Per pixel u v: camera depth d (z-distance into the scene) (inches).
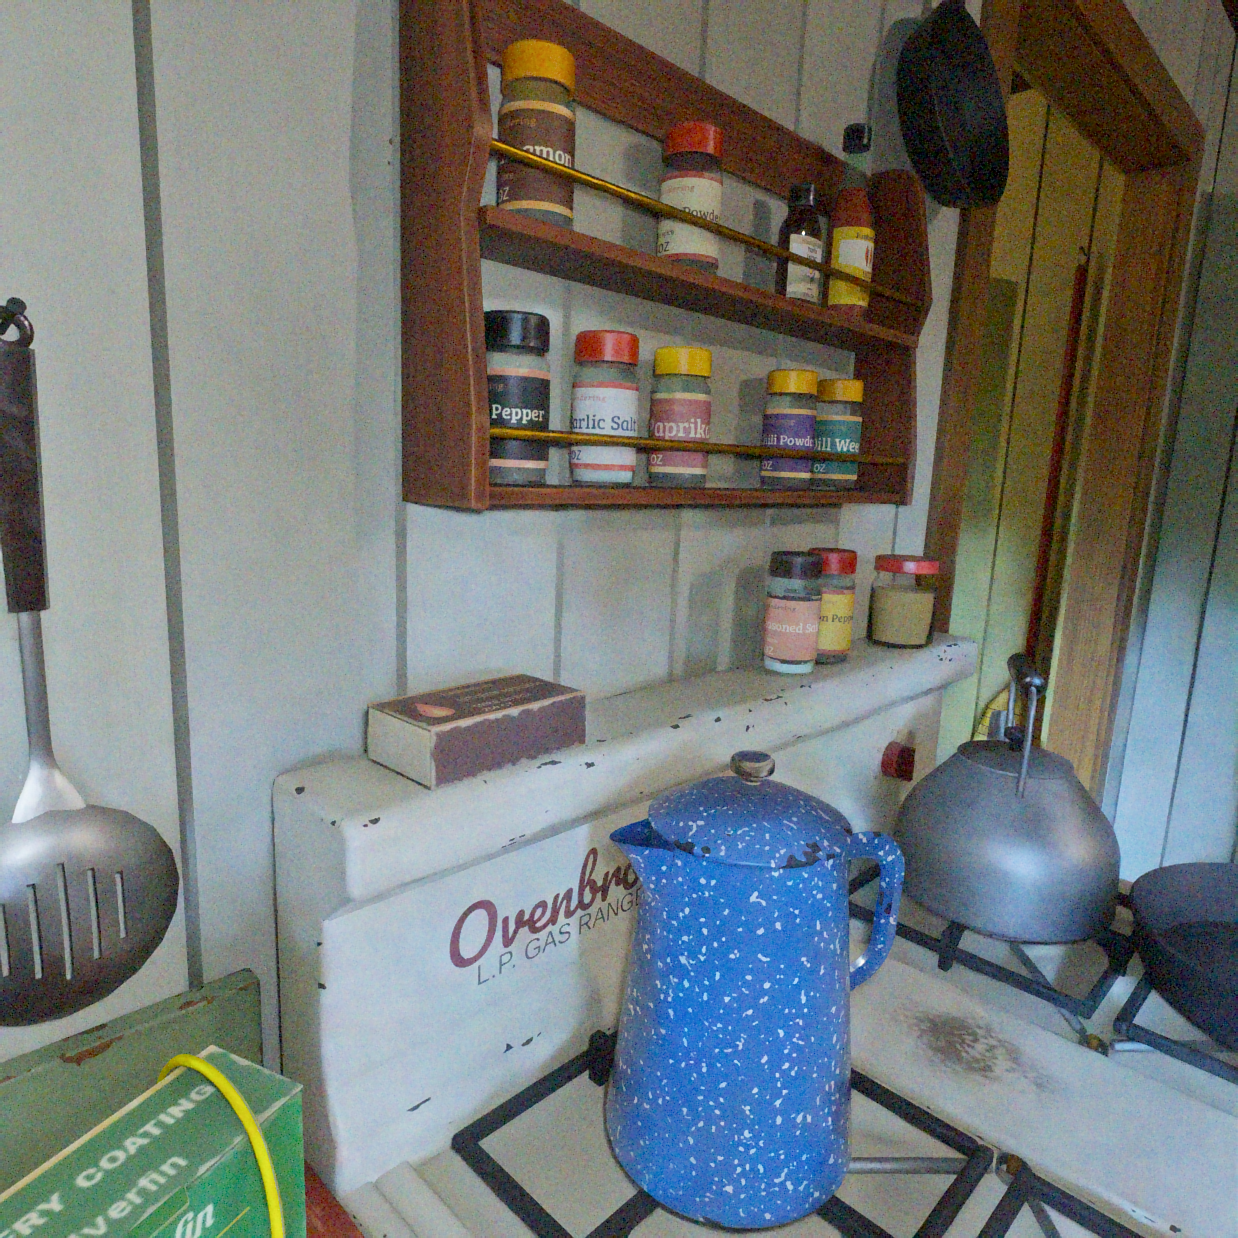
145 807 17.48
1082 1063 22.58
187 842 18.64
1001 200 84.07
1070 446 81.94
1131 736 80.75
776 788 17.80
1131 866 81.89
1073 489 82.13
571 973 22.32
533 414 20.27
